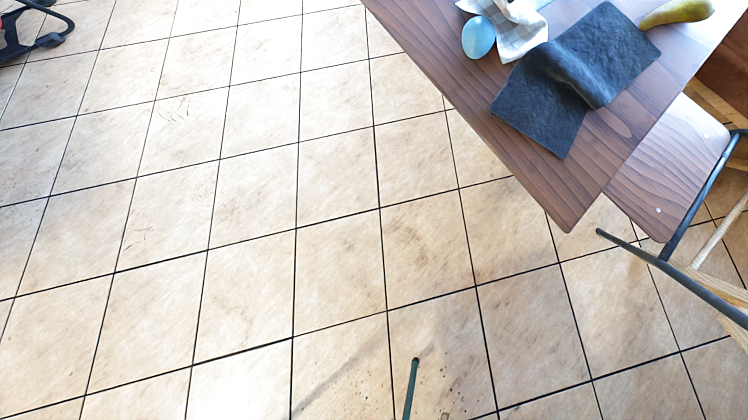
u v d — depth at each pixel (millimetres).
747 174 1094
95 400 833
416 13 536
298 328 901
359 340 891
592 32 510
